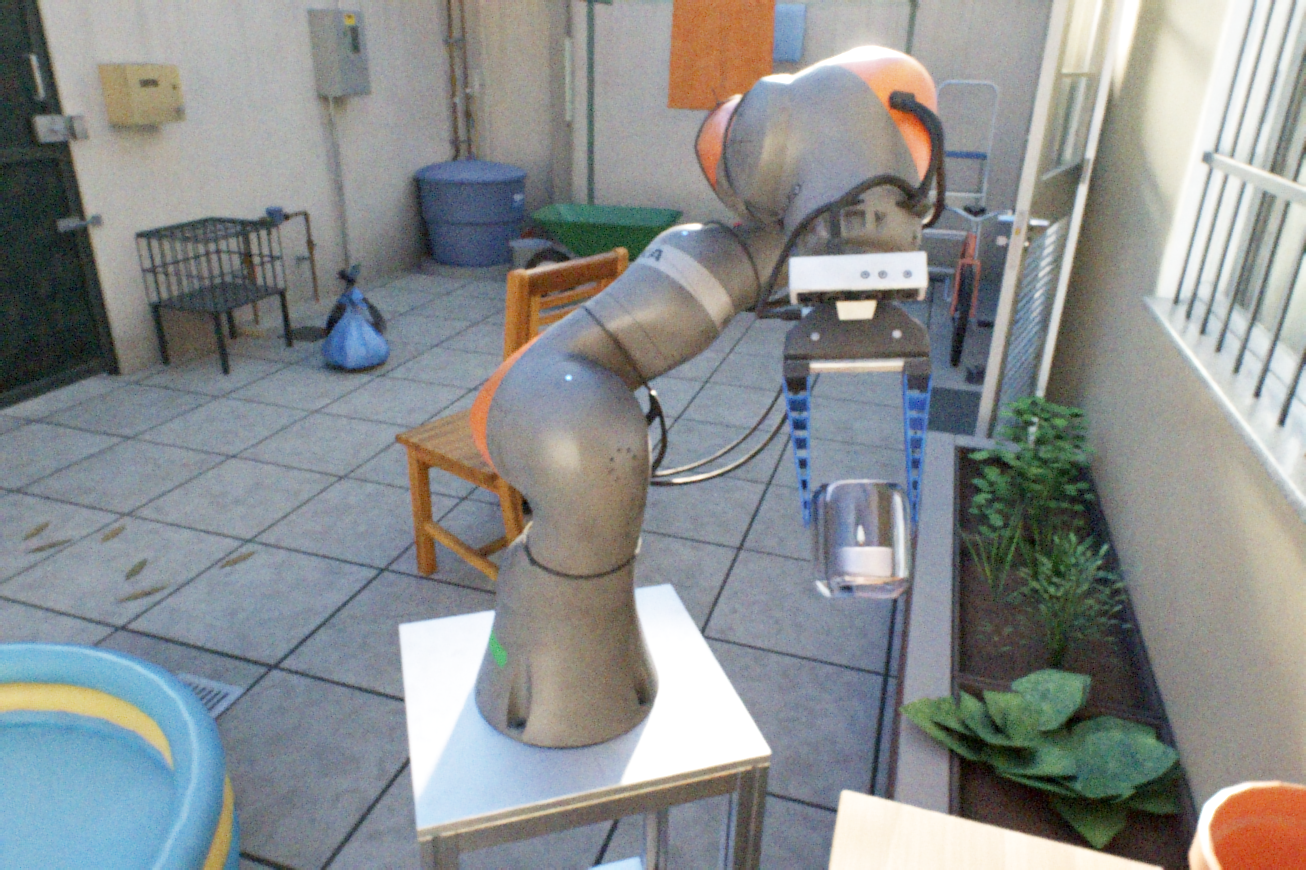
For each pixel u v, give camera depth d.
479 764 1.036
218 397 4.010
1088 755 1.451
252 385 4.157
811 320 0.651
